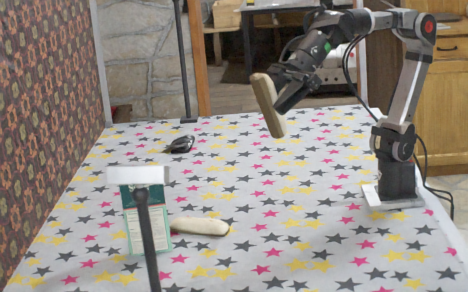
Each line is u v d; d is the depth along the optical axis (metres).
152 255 1.028
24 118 1.540
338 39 1.335
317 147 1.979
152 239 1.023
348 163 1.832
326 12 1.355
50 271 1.376
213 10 6.903
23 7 1.570
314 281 1.258
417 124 3.616
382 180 1.551
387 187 1.547
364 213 1.522
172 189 1.765
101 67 2.320
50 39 1.783
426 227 1.421
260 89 1.307
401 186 1.546
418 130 3.626
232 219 1.558
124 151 2.099
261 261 1.354
